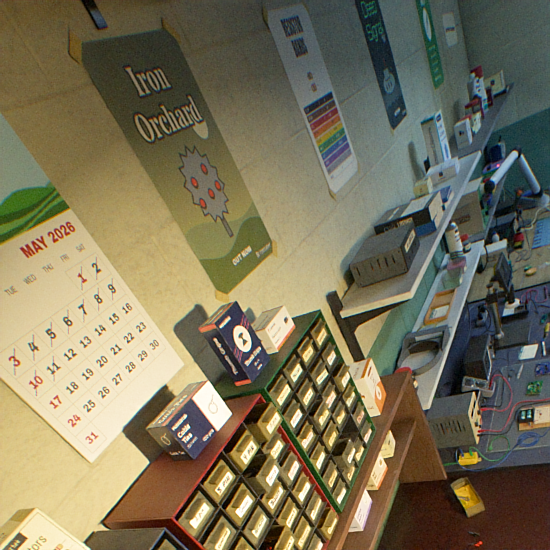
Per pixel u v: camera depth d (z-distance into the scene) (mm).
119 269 762
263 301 1087
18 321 624
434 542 1495
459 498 1526
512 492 1511
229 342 815
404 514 1637
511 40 2875
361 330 1531
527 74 2970
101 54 744
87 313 709
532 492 1478
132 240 786
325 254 1343
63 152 688
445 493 1629
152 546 613
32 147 650
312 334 1054
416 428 1529
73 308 690
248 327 859
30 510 533
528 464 1569
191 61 914
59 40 688
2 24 622
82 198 711
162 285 836
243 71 1050
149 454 802
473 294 2646
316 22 1339
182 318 874
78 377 693
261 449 818
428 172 1956
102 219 739
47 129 669
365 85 1618
